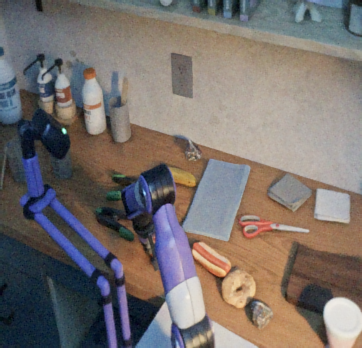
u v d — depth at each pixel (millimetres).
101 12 1810
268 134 1684
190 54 1702
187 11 1431
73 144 1877
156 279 1401
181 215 1578
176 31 1690
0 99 1942
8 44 2118
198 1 1406
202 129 1809
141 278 1406
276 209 1576
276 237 1491
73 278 1569
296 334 1255
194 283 936
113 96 1952
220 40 1624
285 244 1470
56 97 1959
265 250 1457
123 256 1468
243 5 1348
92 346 1902
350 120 1523
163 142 1858
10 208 1641
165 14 1440
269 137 1687
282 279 1379
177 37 1698
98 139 1892
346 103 1507
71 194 1676
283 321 1284
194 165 1752
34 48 2052
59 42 1971
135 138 1884
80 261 995
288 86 1576
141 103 1898
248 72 1623
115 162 1787
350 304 1180
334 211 1536
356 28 1251
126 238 1510
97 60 1915
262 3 1445
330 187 1636
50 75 1984
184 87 1763
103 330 1939
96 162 1792
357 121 1514
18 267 1705
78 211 1615
